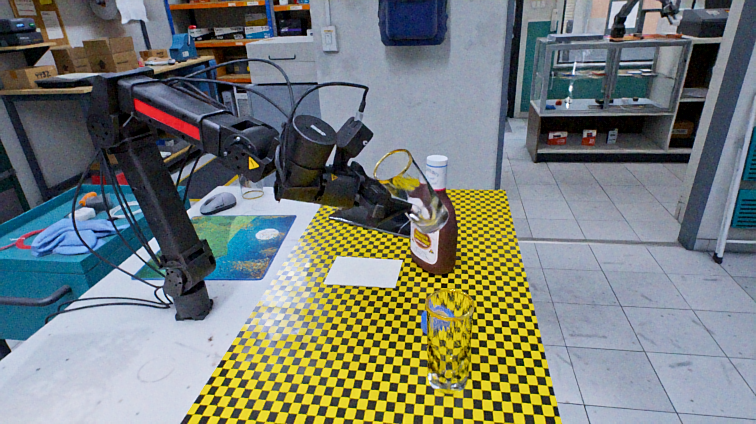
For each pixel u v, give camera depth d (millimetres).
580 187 3331
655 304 2077
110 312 874
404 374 694
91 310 883
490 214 1179
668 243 2550
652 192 3191
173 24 4955
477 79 2264
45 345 796
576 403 1604
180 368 729
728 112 2146
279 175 585
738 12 2251
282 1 4633
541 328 1966
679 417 1534
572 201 3119
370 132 624
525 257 2494
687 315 1998
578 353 1821
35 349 787
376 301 864
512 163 3861
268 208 1282
